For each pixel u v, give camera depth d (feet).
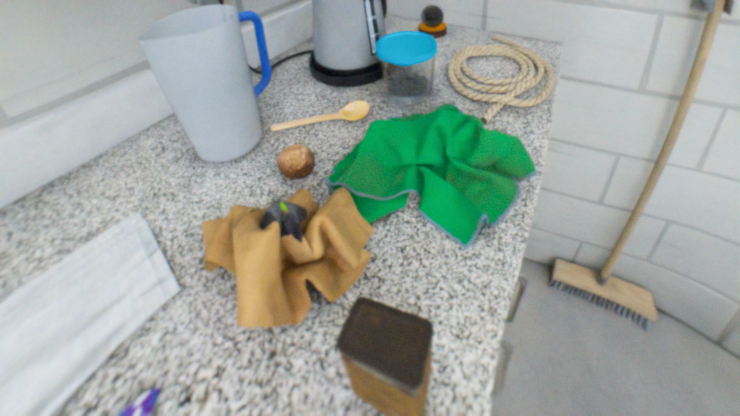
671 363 2.256
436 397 0.579
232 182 1.213
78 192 1.078
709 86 1.867
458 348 0.658
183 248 0.906
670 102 2.042
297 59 2.266
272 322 0.615
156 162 1.280
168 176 1.209
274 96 1.830
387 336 0.523
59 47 1.170
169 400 0.596
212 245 0.786
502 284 0.809
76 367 0.644
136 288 0.767
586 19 2.219
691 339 2.371
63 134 1.153
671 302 2.450
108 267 0.817
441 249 0.943
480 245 0.944
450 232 0.997
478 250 0.928
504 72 1.992
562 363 2.258
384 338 0.519
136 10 1.480
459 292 0.799
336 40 1.868
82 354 0.661
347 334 0.525
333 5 1.821
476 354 0.643
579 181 2.607
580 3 2.216
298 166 1.221
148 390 0.611
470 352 0.648
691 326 2.430
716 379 2.217
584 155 2.516
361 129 1.550
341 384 0.602
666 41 1.962
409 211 1.096
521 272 3.070
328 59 1.915
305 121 1.572
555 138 2.622
